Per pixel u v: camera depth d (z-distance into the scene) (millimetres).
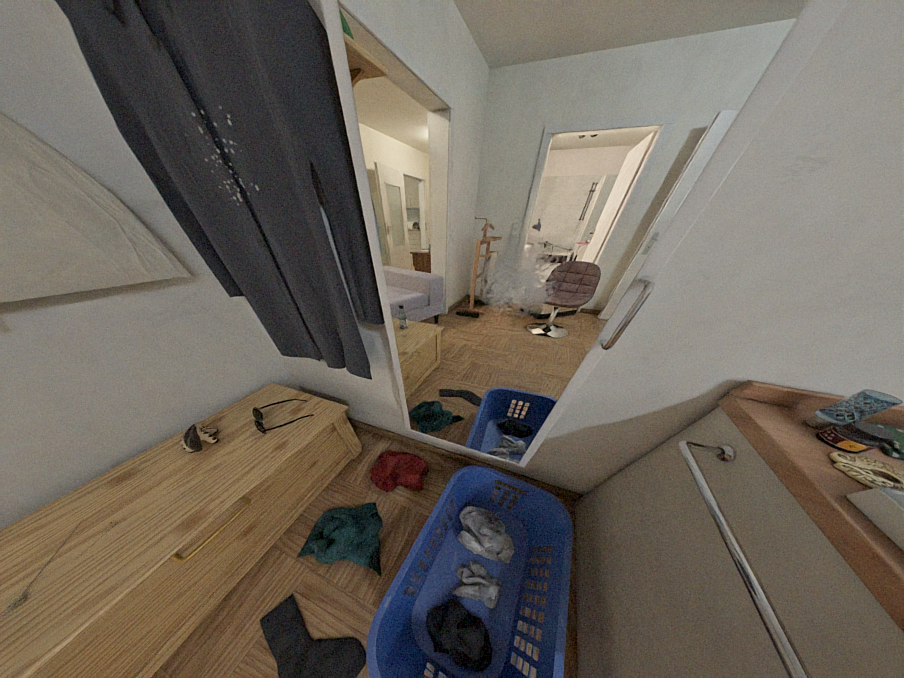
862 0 199
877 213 266
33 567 471
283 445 731
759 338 384
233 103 370
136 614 493
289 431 779
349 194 395
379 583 742
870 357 351
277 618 668
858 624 234
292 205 471
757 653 297
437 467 1091
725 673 320
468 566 780
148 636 528
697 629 371
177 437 749
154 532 526
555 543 697
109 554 491
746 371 424
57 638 394
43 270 475
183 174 476
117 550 497
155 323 686
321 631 654
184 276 668
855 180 257
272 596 712
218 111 379
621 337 462
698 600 384
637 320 431
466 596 707
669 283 377
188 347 770
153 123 425
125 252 557
